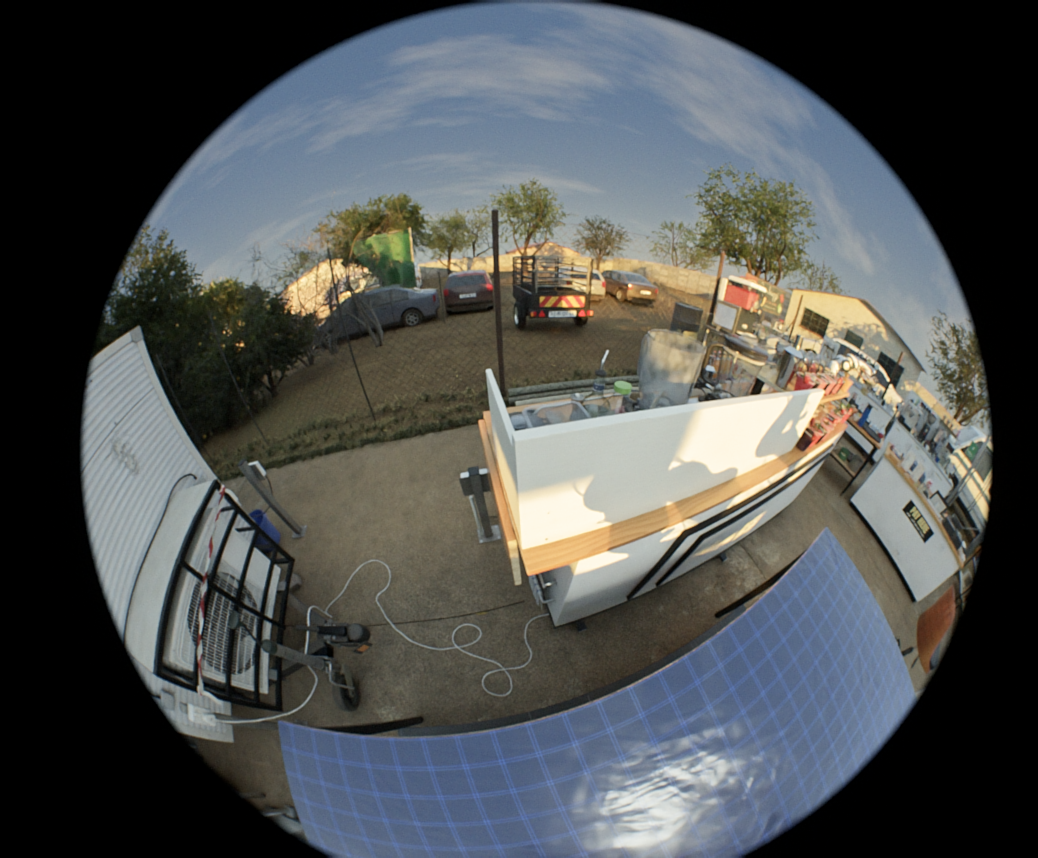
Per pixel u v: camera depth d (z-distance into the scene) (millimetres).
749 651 362
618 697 346
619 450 420
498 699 881
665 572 1014
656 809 139
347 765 175
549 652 1070
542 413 933
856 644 241
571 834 119
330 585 1217
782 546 1386
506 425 432
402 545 1498
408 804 144
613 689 762
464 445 2236
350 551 1419
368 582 1281
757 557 1361
